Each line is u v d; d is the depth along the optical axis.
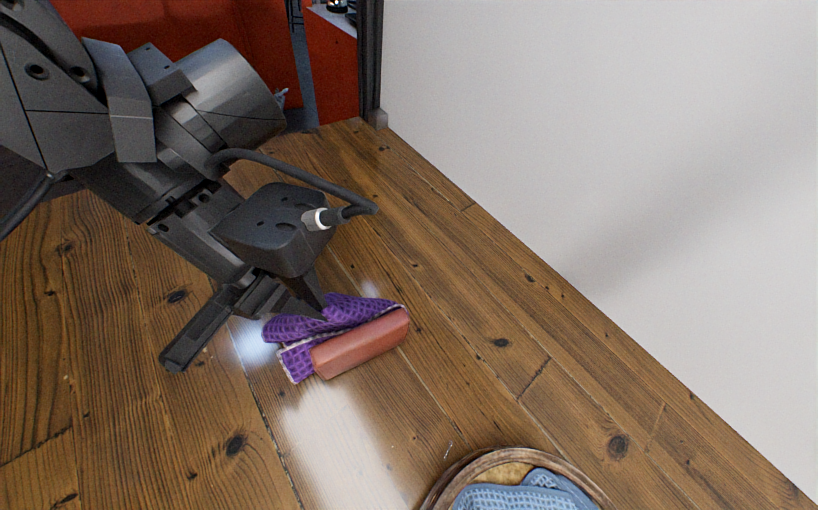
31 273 0.331
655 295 0.341
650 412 0.331
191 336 0.168
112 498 0.223
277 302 0.192
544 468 0.265
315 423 0.281
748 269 0.258
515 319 0.388
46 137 0.096
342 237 0.437
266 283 0.190
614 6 0.253
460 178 0.539
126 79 0.111
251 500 0.237
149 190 0.140
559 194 0.387
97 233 0.380
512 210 0.470
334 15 0.939
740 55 0.205
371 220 0.468
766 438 0.303
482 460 0.243
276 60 1.921
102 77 0.105
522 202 0.445
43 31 0.086
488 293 0.409
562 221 0.402
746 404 0.307
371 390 0.308
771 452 0.304
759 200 0.232
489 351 0.354
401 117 0.603
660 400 0.342
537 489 0.246
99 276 0.342
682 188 0.274
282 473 0.252
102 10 1.264
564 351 0.367
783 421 0.283
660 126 0.266
